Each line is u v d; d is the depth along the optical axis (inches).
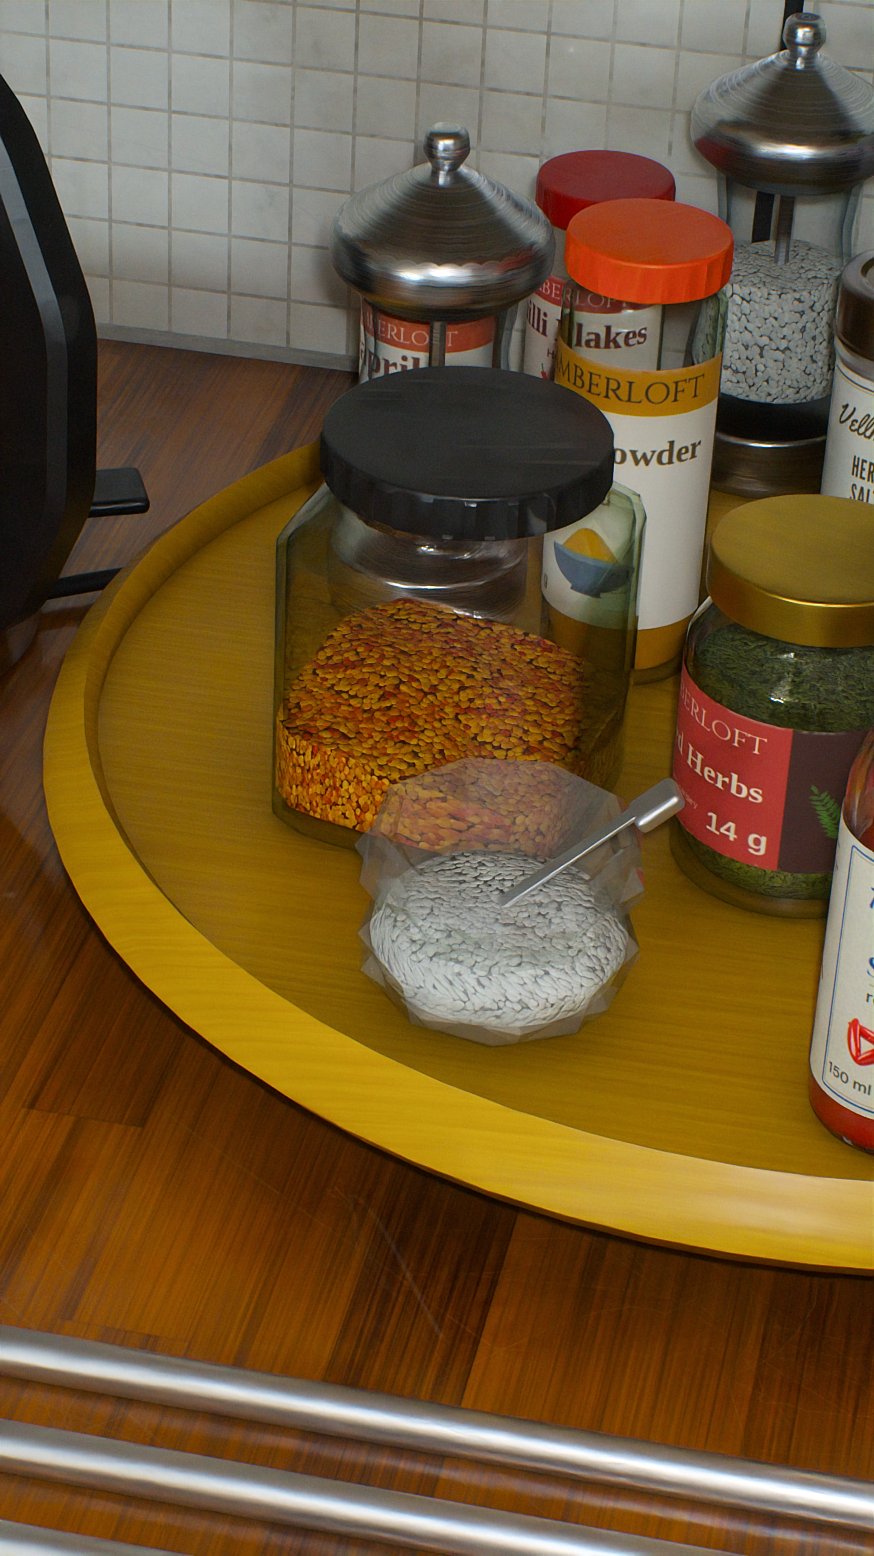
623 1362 32.94
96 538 46.14
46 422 38.38
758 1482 31.18
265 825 37.75
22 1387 32.31
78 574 45.31
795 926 36.54
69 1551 30.08
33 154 37.42
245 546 43.02
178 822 37.73
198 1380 32.00
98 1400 32.21
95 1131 35.56
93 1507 31.04
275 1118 35.86
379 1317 33.34
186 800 38.10
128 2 48.51
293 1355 32.84
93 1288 33.52
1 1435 31.24
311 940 35.96
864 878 31.76
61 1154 35.22
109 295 51.05
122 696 39.89
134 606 41.15
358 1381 32.57
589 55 47.48
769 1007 35.30
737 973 35.78
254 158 49.36
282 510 43.85
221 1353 32.82
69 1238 34.13
